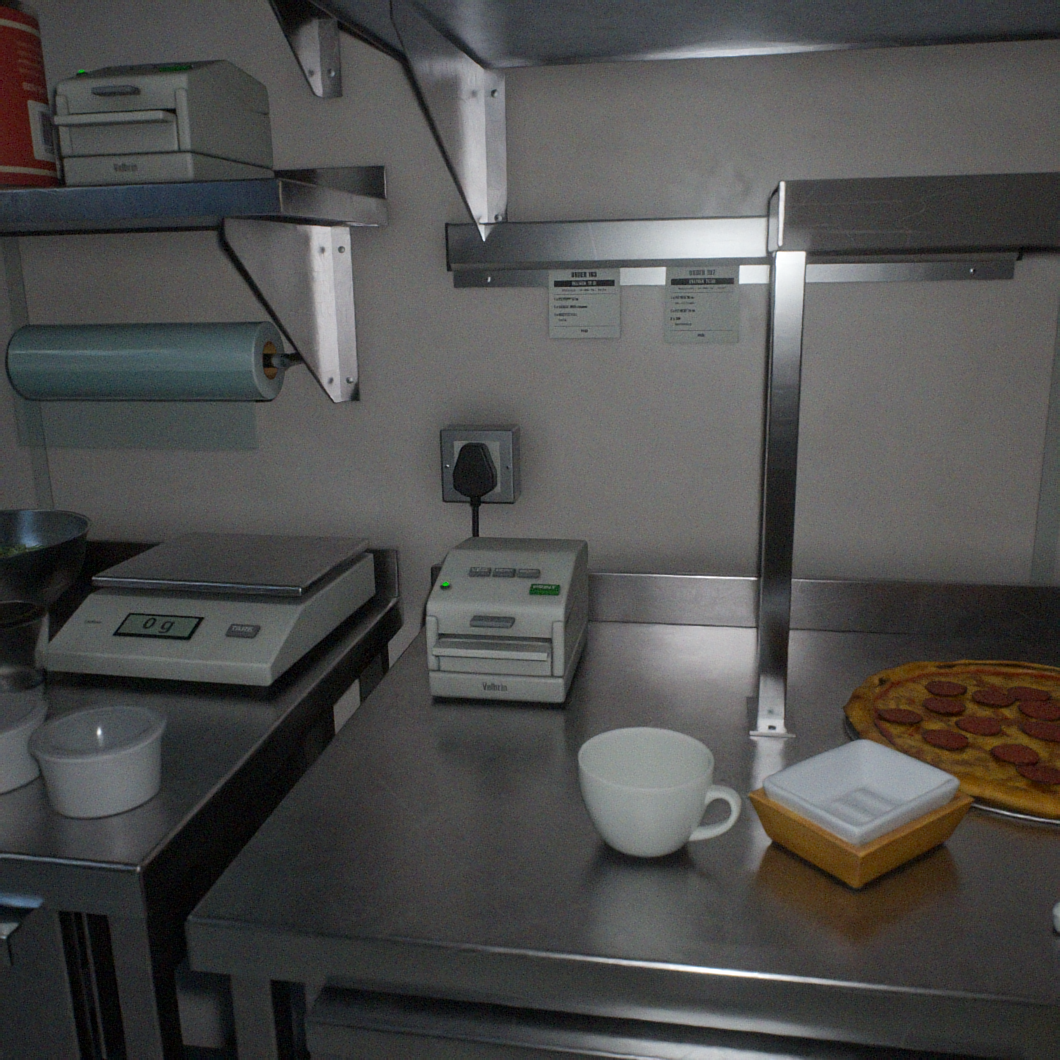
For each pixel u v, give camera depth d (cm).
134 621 101.8
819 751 87.0
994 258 106.4
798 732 90.6
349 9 87.4
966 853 71.5
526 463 121.8
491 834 75.2
